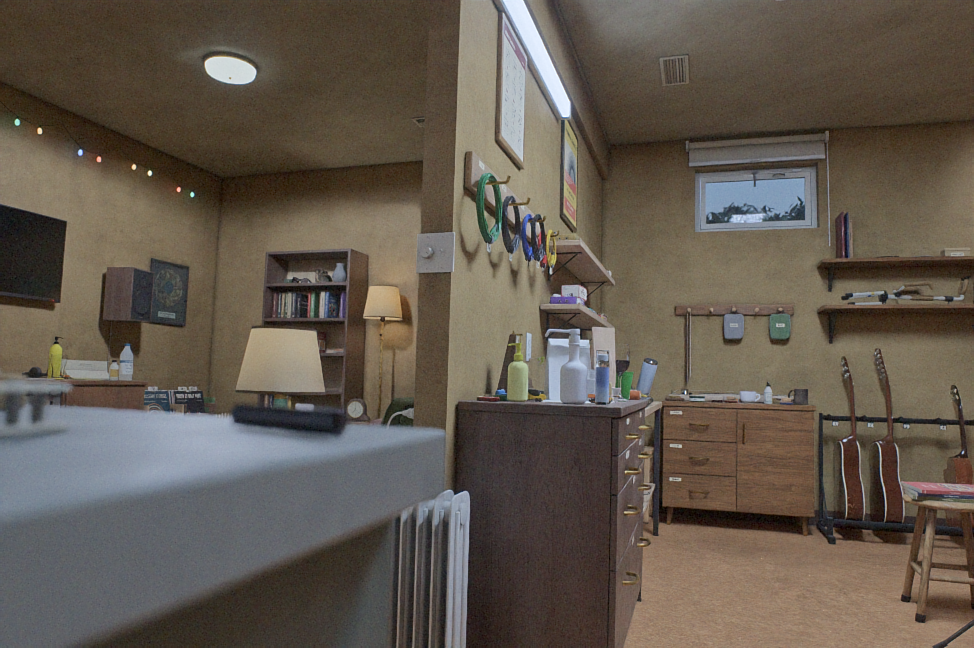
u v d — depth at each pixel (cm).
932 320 407.0
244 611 19.2
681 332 454.0
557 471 180.4
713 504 399.0
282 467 17.8
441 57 193.3
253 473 16.6
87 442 19.8
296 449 20.0
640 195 470.8
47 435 21.3
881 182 422.7
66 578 11.5
